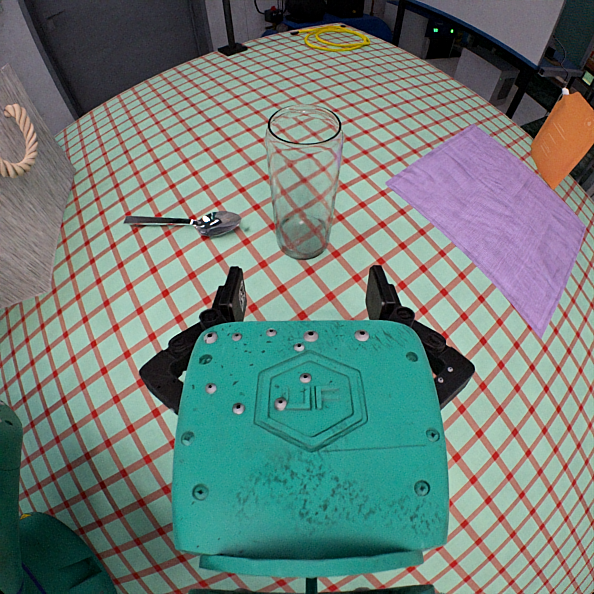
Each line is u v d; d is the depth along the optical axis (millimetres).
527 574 198
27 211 316
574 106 317
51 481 258
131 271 373
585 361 315
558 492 245
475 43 1676
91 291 362
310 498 75
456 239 389
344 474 81
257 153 451
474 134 488
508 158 467
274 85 538
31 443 275
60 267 378
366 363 115
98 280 368
